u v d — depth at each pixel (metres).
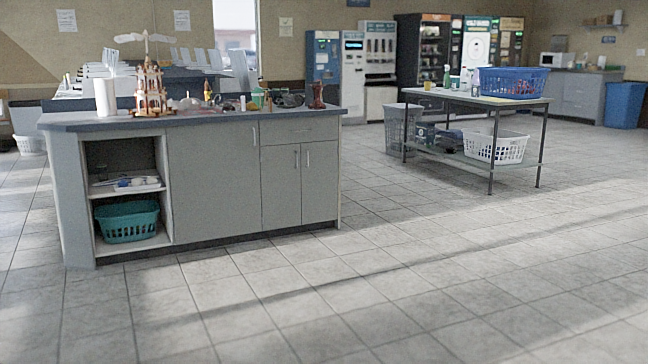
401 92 8.527
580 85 8.482
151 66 2.991
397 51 8.501
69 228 2.979
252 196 3.339
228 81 3.686
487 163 4.701
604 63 8.470
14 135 5.992
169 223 3.188
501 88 4.860
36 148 6.016
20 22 6.320
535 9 9.786
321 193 3.560
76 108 3.267
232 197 3.280
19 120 6.282
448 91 5.220
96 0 6.616
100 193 2.983
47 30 6.464
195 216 3.204
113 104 3.064
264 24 7.644
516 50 8.995
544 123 4.611
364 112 8.448
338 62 7.911
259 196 3.361
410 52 8.161
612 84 8.026
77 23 6.588
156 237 3.283
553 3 9.397
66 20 6.526
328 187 3.573
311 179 3.498
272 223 3.452
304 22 7.907
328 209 3.617
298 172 3.442
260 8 7.559
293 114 3.284
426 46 8.391
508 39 8.855
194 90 3.560
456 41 8.264
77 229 2.966
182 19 7.127
